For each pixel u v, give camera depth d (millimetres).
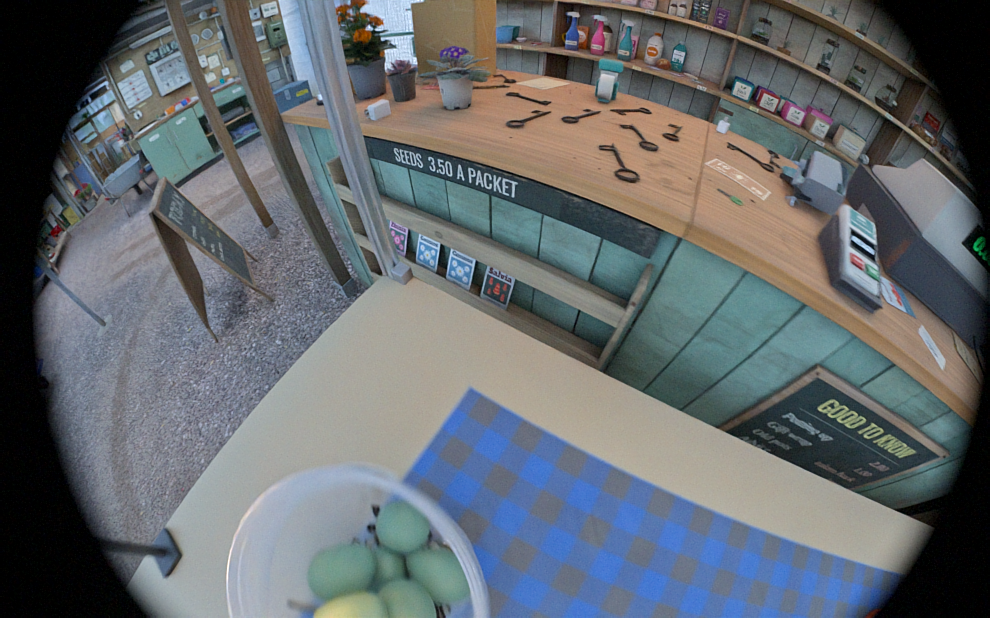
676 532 305
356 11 2294
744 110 1194
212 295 1431
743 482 336
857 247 297
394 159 640
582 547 302
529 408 417
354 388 423
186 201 1052
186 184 2517
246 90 627
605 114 628
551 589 271
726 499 324
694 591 253
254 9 2243
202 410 1005
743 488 331
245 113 2876
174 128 2073
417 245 878
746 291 412
